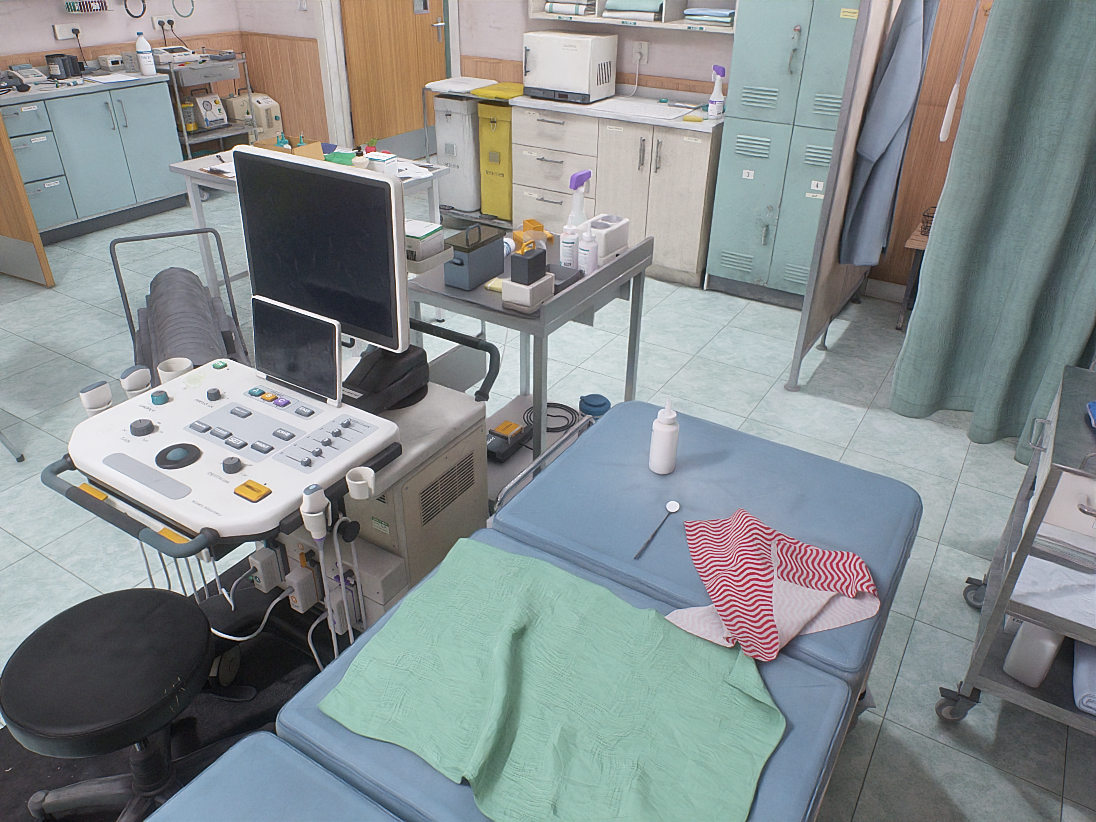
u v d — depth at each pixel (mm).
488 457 2705
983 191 2203
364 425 1609
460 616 1349
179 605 1606
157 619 1572
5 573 2440
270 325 1690
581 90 4332
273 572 1964
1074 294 2146
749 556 1440
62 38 5008
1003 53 2025
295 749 1137
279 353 1702
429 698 1206
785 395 3449
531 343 3839
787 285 4146
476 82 4897
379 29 5989
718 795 1078
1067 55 2065
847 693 1239
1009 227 2310
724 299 4333
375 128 6238
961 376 2567
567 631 1322
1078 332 2150
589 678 1242
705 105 4311
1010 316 2270
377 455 1560
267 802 1051
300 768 1100
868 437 3173
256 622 2000
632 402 1976
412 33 6290
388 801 1086
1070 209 2088
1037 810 1833
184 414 1634
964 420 3296
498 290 2274
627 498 1638
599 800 1070
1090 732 1839
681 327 4020
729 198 4113
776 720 1179
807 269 4049
